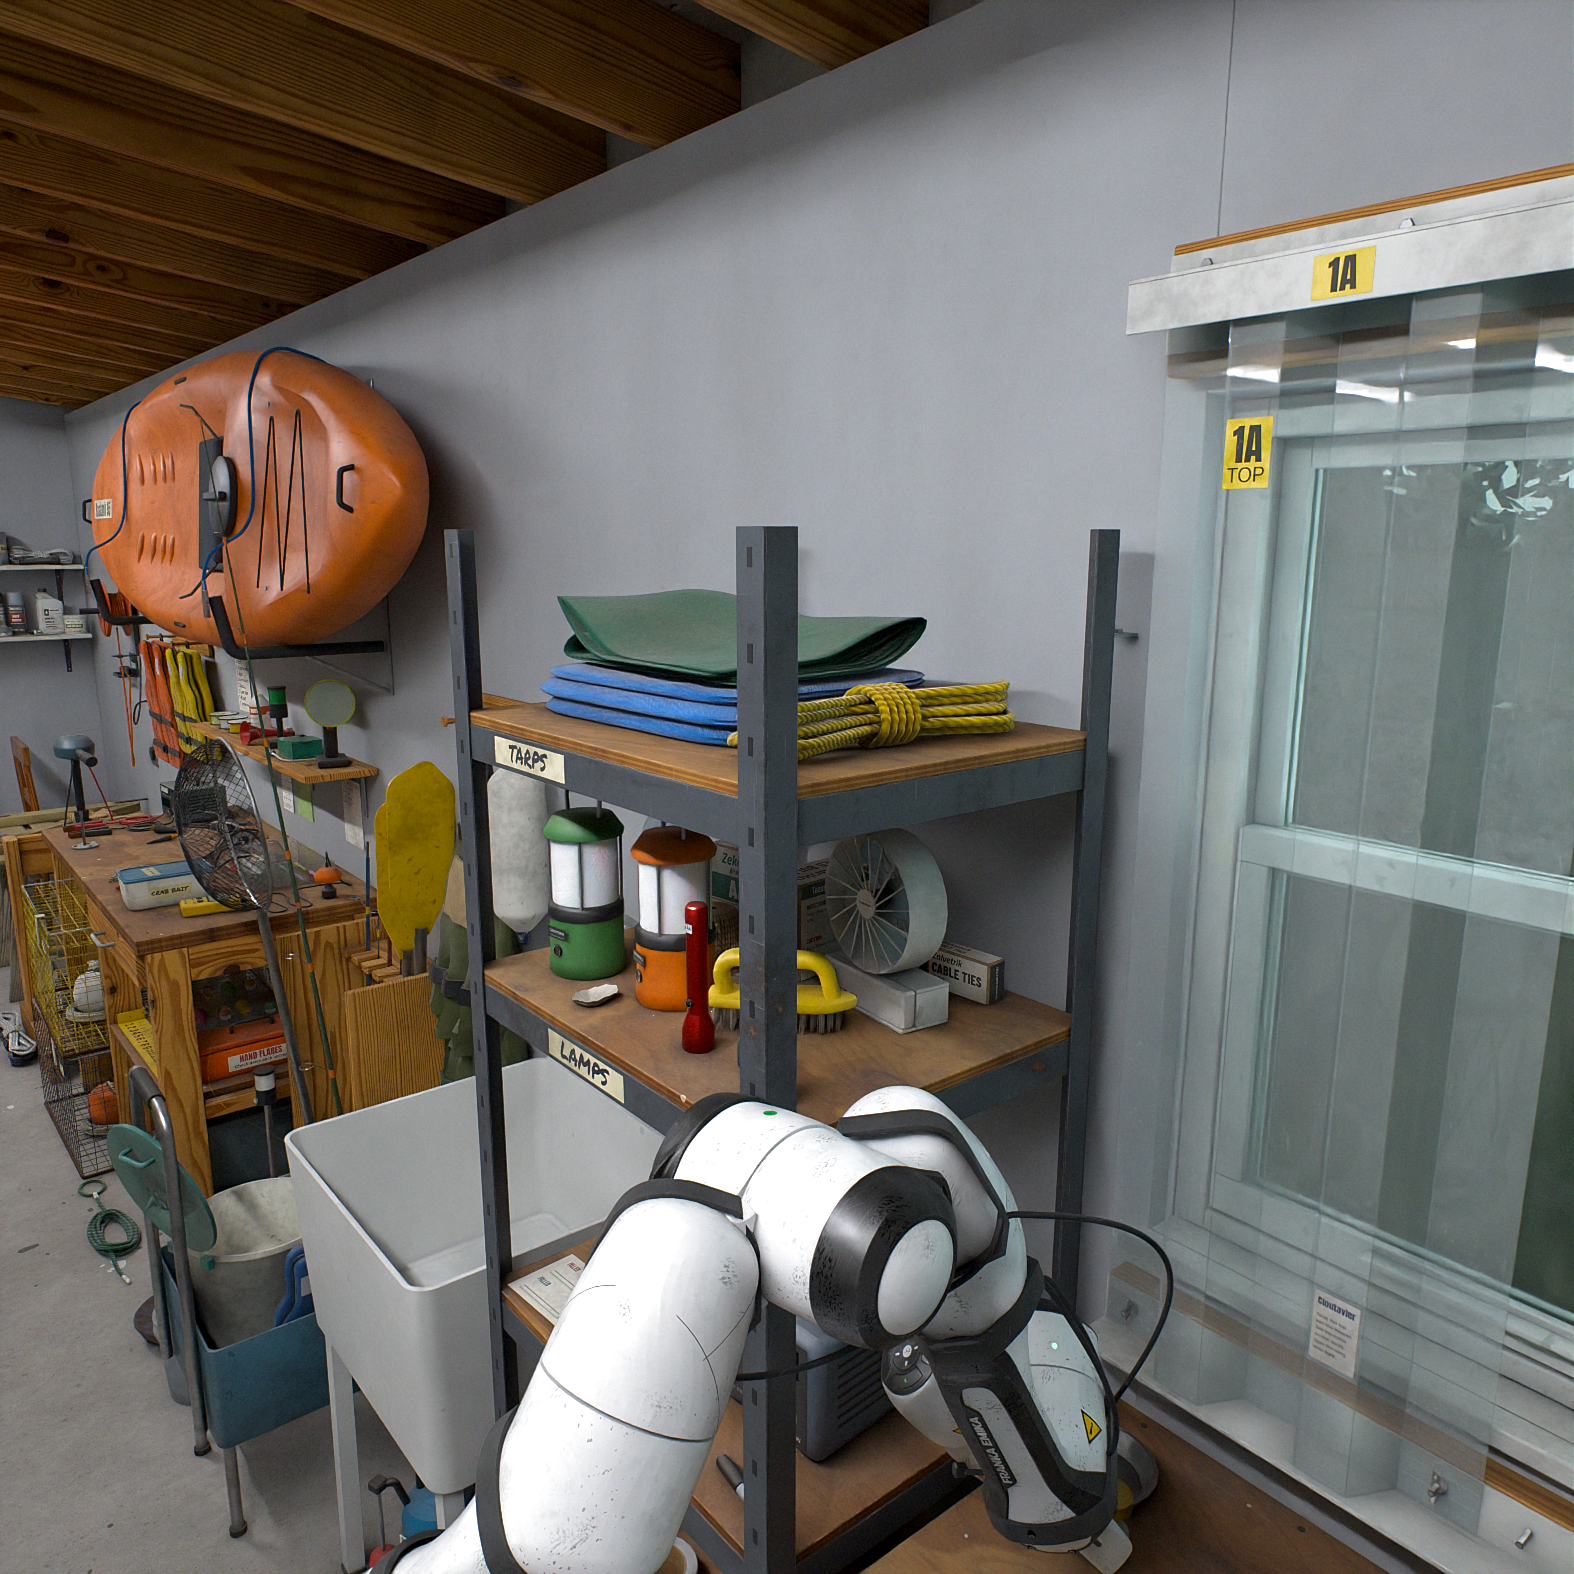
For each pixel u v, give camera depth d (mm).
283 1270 2252
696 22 1790
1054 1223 1400
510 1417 688
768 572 936
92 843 3644
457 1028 2475
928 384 1452
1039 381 1325
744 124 1652
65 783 6048
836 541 1617
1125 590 1274
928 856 1286
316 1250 1913
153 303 3505
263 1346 2129
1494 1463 1084
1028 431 1345
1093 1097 1397
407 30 1534
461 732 1415
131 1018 3389
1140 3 1173
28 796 5507
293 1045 2894
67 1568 2154
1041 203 1292
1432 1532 1076
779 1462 1111
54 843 3667
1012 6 1288
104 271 3075
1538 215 849
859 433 1555
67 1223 3237
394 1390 1699
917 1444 1294
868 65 1460
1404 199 979
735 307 1719
